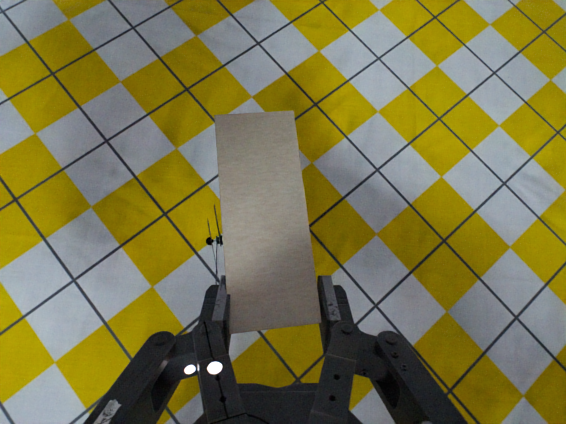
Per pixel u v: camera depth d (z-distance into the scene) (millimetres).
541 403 300
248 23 376
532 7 413
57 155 322
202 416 128
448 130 361
